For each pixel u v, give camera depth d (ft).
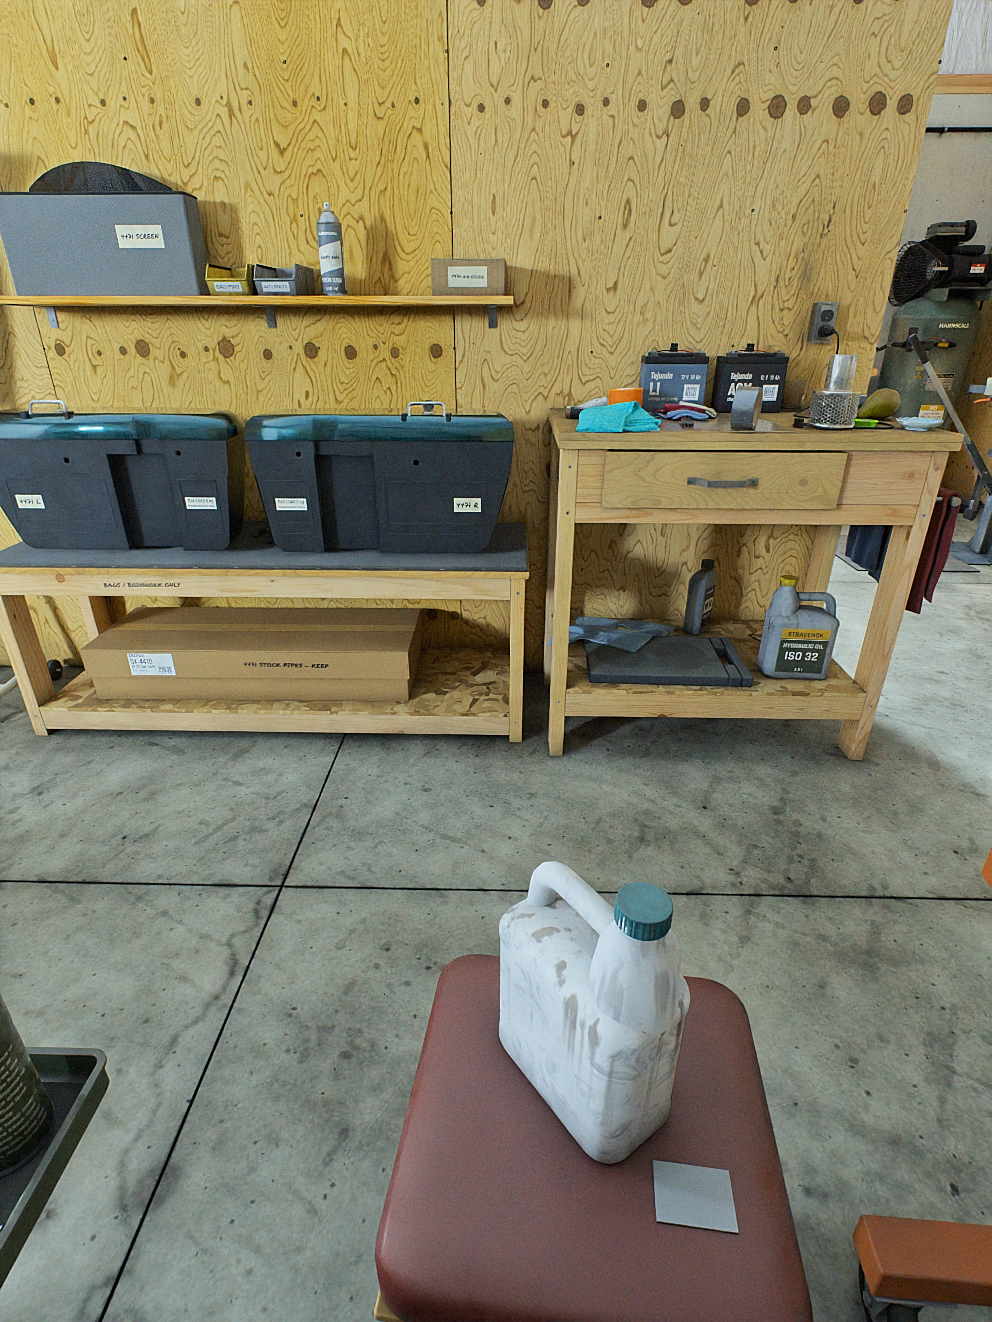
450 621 7.852
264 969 4.378
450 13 5.517
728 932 4.650
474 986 2.694
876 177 5.925
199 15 5.560
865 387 6.661
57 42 5.657
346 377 6.735
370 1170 3.335
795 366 6.595
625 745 6.728
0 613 6.292
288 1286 2.932
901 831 5.584
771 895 4.965
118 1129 3.504
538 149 5.895
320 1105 3.614
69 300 5.879
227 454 5.806
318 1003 4.158
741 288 6.317
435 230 6.175
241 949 4.518
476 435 5.681
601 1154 2.096
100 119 5.877
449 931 4.655
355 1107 3.605
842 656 8.554
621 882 5.068
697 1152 2.157
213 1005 4.145
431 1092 2.329
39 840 5.475
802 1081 3.732
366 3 5.503
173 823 5.664
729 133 5.815
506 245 6.213
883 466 5.309
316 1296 2.902
